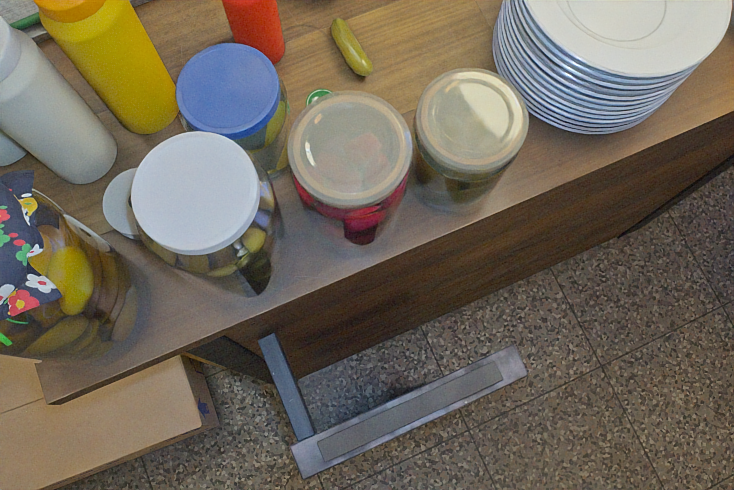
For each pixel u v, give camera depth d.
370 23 0.782
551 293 1.697
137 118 0.694
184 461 1.561
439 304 1.392
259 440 1.579
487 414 1.607
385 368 1.634
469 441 1.588
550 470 1.571
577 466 1.574
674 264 1.725
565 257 1.643
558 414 1.609
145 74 0.638
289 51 0.769
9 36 0.505
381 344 1.651
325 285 0.690
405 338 1.657
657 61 0.592
